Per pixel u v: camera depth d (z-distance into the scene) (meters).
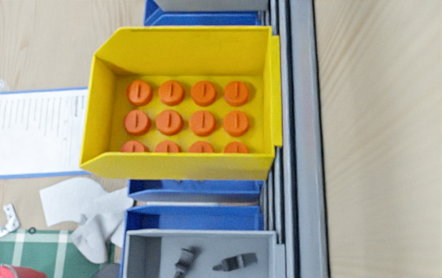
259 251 0.435
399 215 0.139
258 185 0.612
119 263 0.884
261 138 0.526
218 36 0.455
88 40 1.055
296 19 0.336
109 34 1.060
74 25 1.069
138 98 0.532
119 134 0.533
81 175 0.945
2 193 0.934
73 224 0.911
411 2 0.131
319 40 0.274
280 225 0.378
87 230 0.870
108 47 0.482
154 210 0.659
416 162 0.127
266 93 0.475
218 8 0.528
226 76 0.554
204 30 0.444
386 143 0.152
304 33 0.297
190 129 0.532
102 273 0.856
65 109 0.992
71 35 1.060
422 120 0.123
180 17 0.712
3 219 0.916
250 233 0.373
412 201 0.129
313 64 0.273
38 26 1.070
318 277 0.239
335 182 0.228
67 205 0.920
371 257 0.167
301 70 0.309
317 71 0.280
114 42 0.471
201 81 0.538
